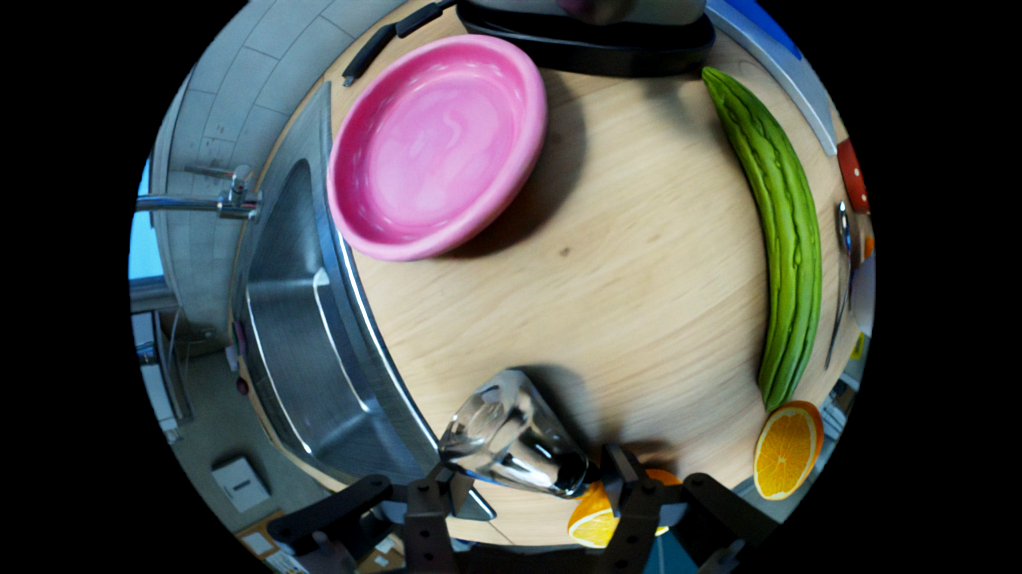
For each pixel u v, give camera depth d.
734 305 0.071
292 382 0.282
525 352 0.103
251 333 0.277
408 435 0.129
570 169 0.091
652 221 0.083
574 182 0.091
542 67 0.089
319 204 0.141
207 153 0.087
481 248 0.106
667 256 0.082
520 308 0.102
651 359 0.086
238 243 0.283
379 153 0.111
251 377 0.347
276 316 0.304
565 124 0.090
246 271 0.243
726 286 0.073
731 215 0.069
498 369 0.107
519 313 0.102
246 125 0.125
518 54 0.064
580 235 0.093
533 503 0.108
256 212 0.192
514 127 0.087
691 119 0.070
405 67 0.086
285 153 0.173
